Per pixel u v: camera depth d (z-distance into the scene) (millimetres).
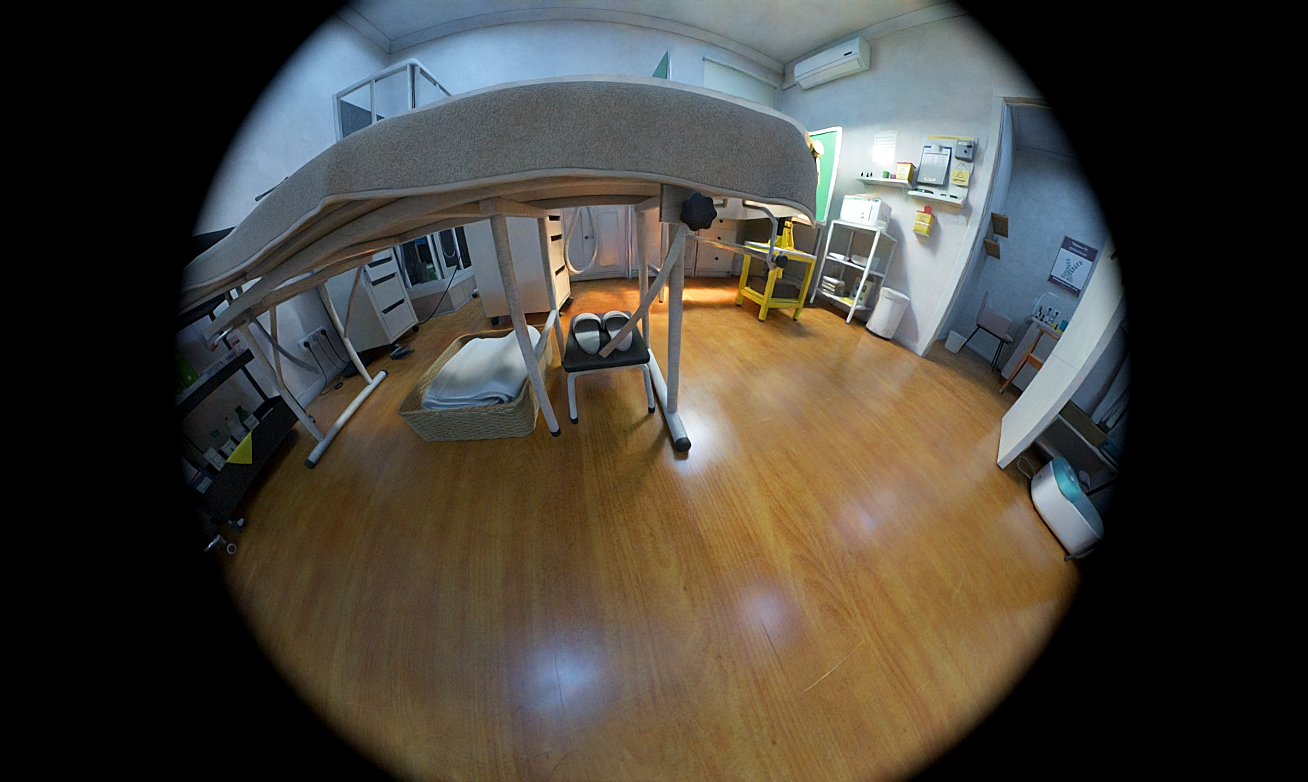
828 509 441
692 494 505
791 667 191
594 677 199
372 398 671
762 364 973
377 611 164
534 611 278
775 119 206
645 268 762
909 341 1258
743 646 239
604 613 294
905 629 168
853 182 1326
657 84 178
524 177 202
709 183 255
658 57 1139
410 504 384
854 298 1572
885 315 1279
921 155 683
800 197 256
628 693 181
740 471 553
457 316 1447
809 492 486
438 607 229
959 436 548
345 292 689
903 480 460
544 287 1165
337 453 416
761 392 815
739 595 317
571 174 215
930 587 209
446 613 226
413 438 551
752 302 1714
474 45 622
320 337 648
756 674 194
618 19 793
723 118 197
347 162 86
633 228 1867
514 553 362
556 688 174
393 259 914
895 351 1203
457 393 556
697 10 685
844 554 344
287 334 421
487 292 1122
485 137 155
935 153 580
